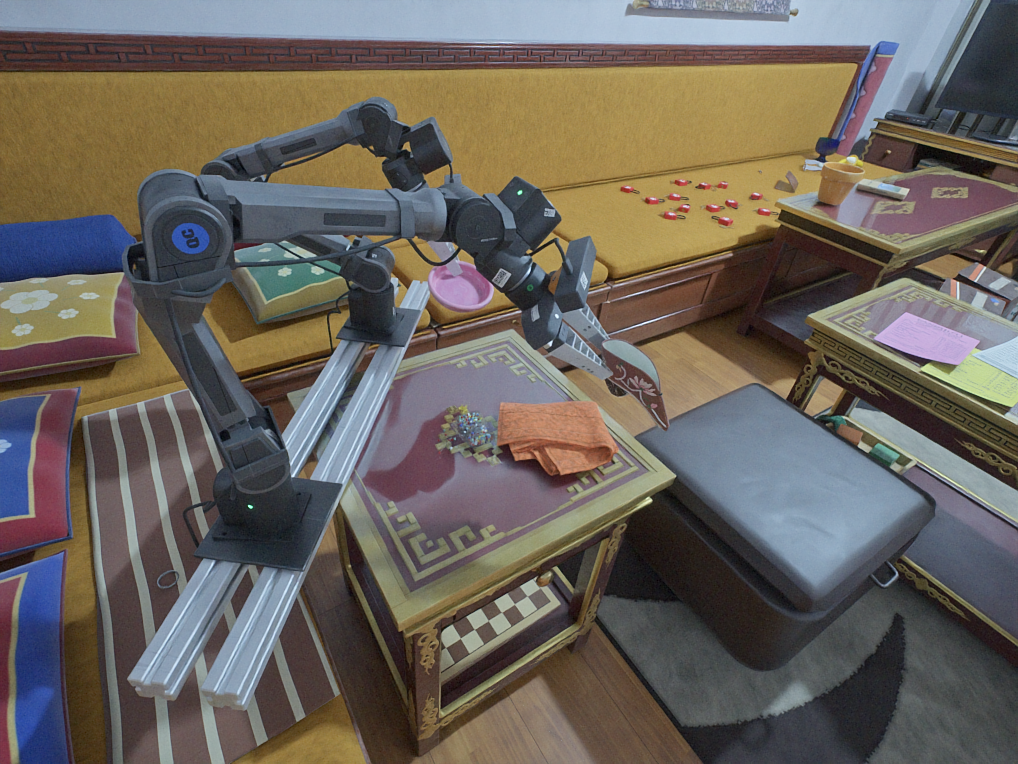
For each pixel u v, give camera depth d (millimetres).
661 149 2694
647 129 2572
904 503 1132
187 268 449
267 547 675
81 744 673
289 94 1687
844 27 3116
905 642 1329
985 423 1144
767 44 2738
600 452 895
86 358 1173
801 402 1497
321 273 1457
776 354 2341
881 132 3522
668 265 2111
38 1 1380
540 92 2155
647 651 1259
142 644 766
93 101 1451
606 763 1083
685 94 2582
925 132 3329
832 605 1021
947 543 1444
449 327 1631
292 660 764
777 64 2857
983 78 3094
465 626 1148
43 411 992
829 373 1408
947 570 1375
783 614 1004
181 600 620
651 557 1282
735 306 2526
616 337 2136
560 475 853
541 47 2073
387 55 1797
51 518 838
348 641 1232
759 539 1033
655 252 2019
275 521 676
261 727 696
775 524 1058
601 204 2378
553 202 2358
